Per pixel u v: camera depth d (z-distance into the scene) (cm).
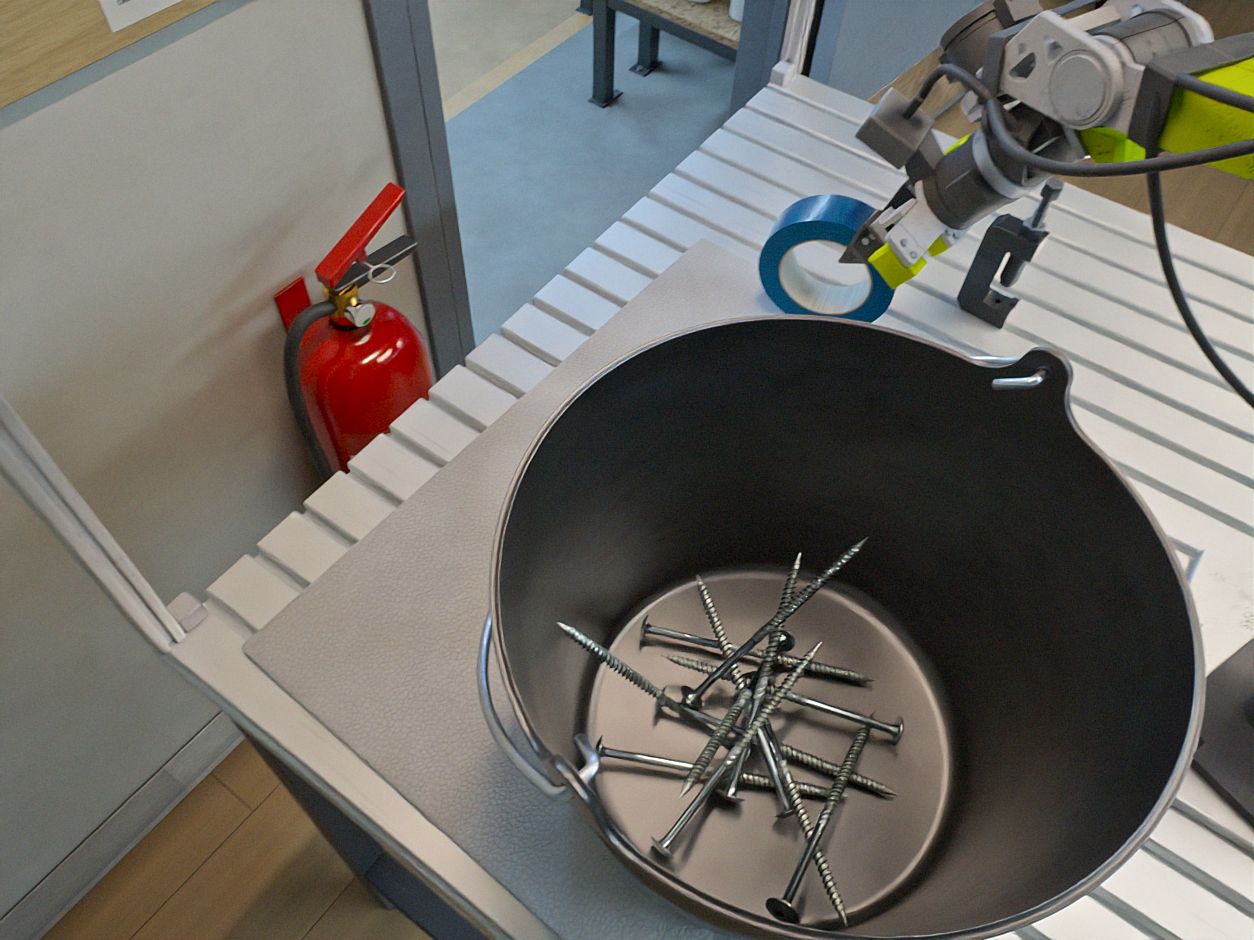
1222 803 62.5
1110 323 88.8
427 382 107.4
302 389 102.7
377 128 104.3
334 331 100.3
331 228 106.3
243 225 96.1
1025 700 57.1
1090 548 52.6
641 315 87.0
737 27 209.4
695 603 69.7
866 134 70.3
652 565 67.3
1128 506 50.0
